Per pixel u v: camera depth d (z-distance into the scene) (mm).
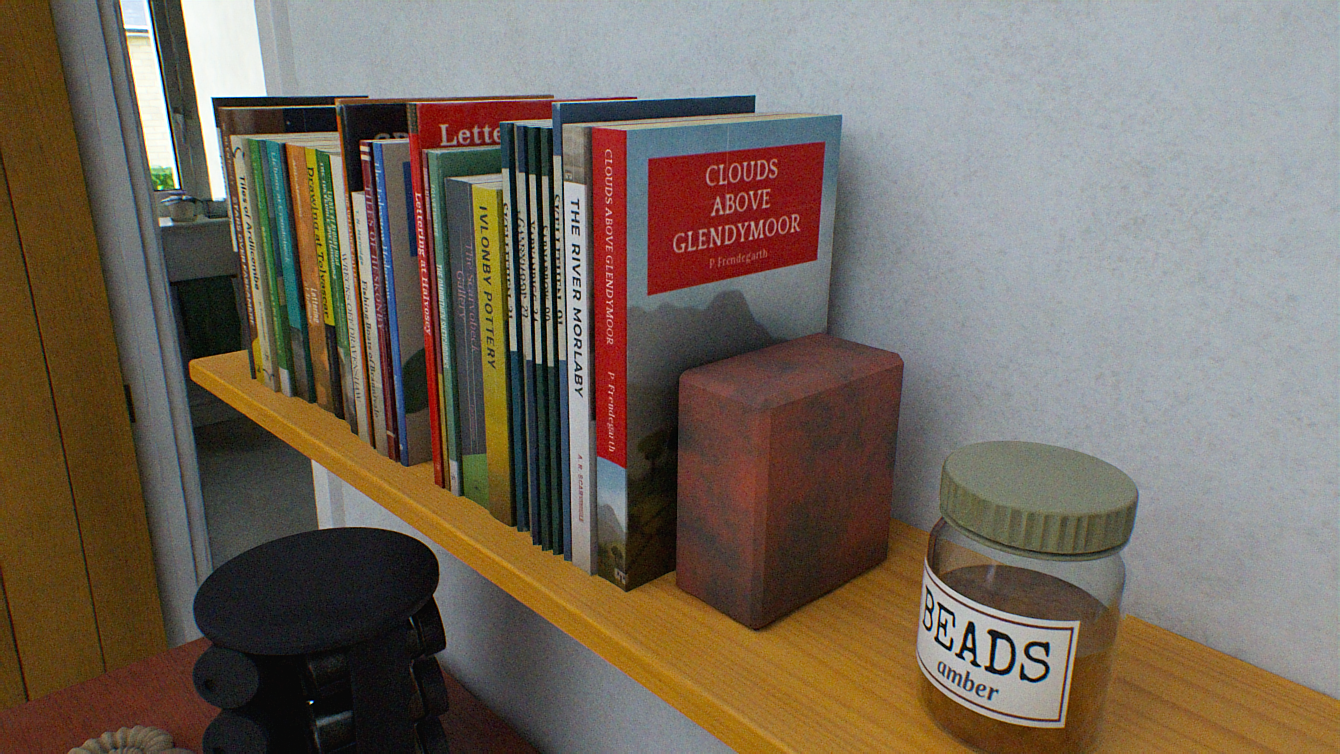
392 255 621
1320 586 444
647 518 514
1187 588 486
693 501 493
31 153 1692
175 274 4317
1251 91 423
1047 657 378
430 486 638
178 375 1971
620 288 468
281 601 784
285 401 784
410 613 777
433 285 589
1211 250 446
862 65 556
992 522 374
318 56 1033
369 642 764
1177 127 446
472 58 833
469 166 571
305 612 769
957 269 538
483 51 819
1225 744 416
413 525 620
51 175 1718
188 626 2099
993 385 537
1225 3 424
